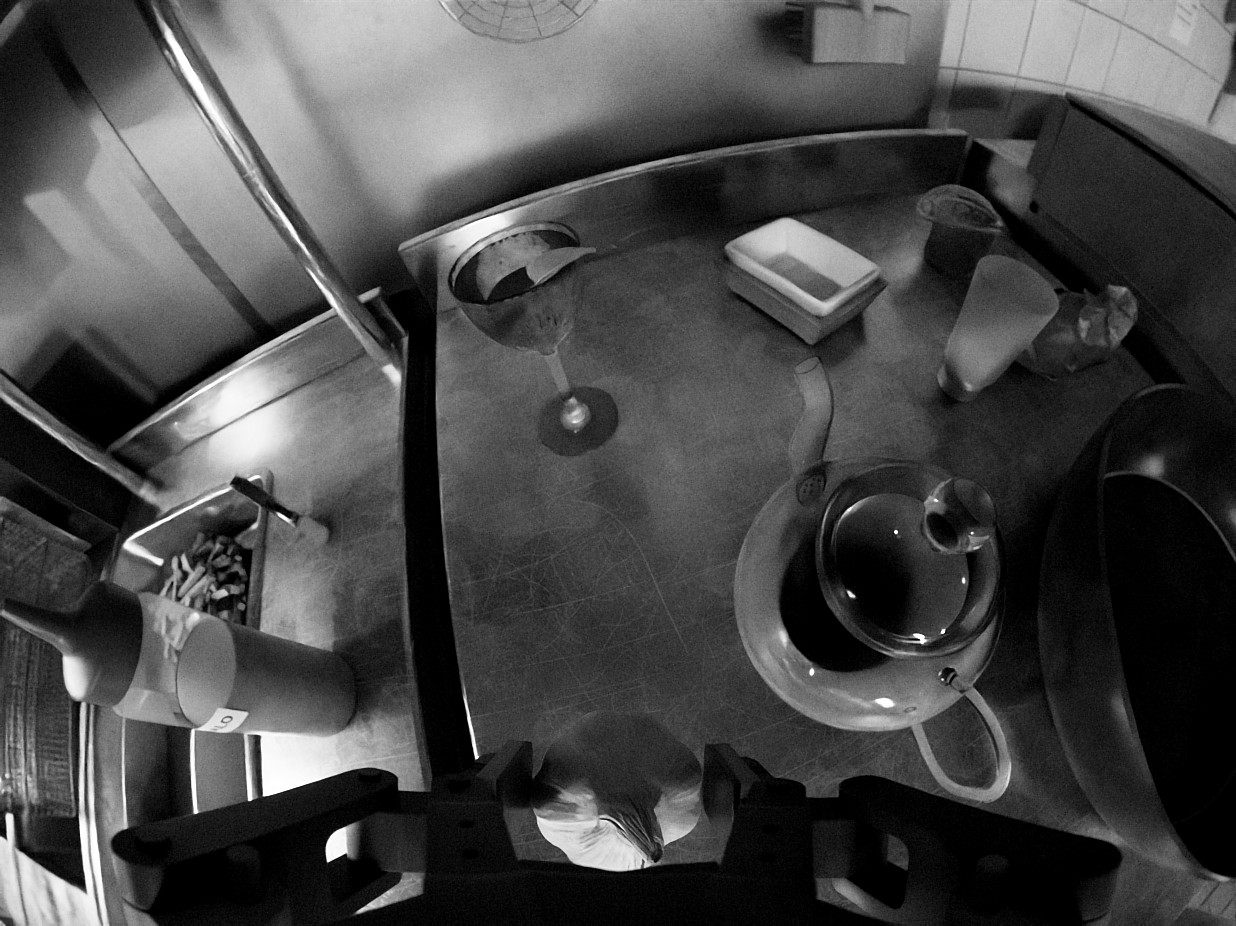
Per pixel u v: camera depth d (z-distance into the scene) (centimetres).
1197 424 18.3
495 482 32.4
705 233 45.2
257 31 21.7
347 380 40.6
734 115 43.1
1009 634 20.8
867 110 44.3
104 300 32.6
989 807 16.0
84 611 10.1
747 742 21.2
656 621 25.6
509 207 37.4
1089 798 12.8
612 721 11.5
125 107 19.8
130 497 40.1
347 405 38.6
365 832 6.1
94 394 40.5
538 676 24.8
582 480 31.4
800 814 5.5
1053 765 16.0
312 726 20.4
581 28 32.0
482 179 42.8
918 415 29.8
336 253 43.5
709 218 43.7
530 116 38.5
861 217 44.0
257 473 35.8
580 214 39.8
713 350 35.9
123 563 34.4
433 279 40.8
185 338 42.5
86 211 24.3
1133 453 22.5
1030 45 34.8
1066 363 25.1
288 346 37.4
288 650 20.4
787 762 20.2
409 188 40.8
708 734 21.7
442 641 30.1
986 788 16.6
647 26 33.0
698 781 10.6
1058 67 37.2
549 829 9.8
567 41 32.8
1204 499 19.3
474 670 25.4
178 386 47.2
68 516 31.5
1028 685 18.9
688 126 43.4
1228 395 20.7
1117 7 24.9
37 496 27.0
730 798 8.4
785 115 43.9
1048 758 16.3
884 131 38.7
